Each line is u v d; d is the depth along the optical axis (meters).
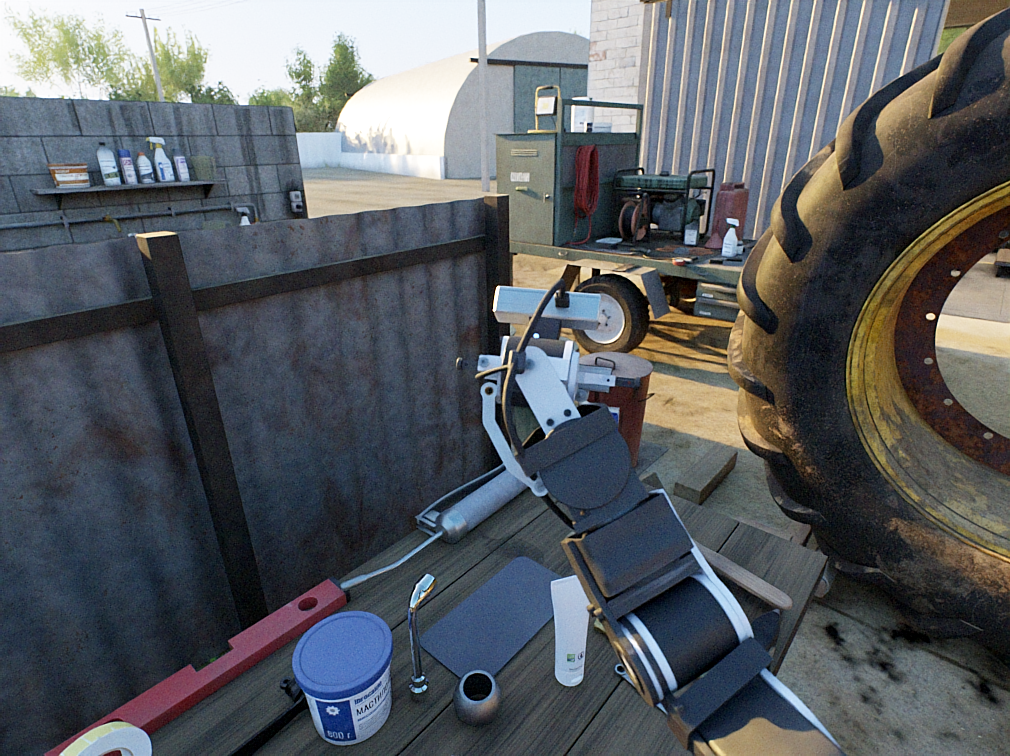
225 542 1.161
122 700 1.152
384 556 1.001
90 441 0.989
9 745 1.026
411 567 0.974
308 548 1.436
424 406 1.618
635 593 0.389
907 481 1.722
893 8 4.707
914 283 1.911
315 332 1.288
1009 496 1.770
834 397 1.739
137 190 3.587
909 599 1.772
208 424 1.069
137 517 1.094
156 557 1.146
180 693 0.732
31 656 1.007
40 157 3.193
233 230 1.094
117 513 1.053
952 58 1.333
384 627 0.716
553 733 0.698
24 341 0.867
